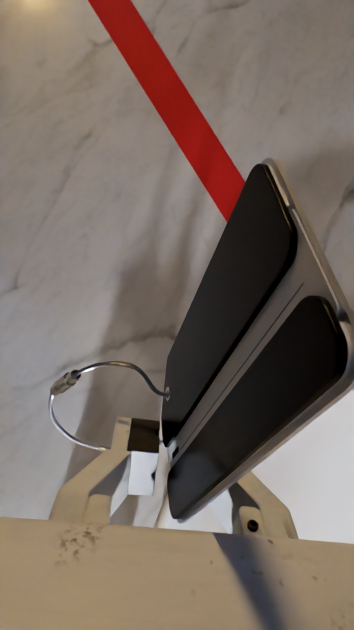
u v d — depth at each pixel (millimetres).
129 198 224
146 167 232
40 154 213
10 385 181
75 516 93
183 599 72
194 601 72
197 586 75
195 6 276
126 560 77
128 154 230
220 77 267
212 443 86
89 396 191
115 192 222
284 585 77
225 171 249
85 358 195
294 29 302
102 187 220
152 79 249
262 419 65
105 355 198
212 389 91
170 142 242
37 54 228
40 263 199
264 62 283
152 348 207
